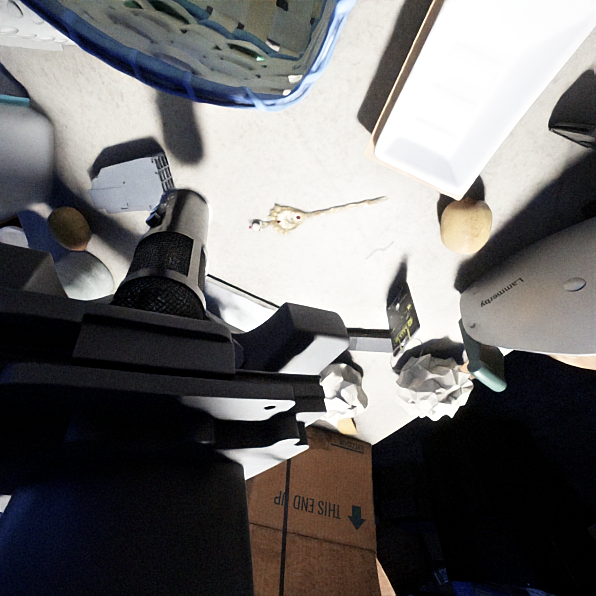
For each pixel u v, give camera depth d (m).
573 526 1.362
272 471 0.508
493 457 1.515
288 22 0.192
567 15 0.150
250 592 0.056
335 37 0.121
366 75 0.209
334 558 0.436
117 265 0.384
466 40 0.173
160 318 0.052
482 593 1.368
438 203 0.268
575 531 1.345
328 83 0.217
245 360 0.093
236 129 0.251
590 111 0.204
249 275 0.363
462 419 1.738
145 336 0.050
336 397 0.392
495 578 1.227
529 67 0.168
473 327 0.282
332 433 0.614
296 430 0.061
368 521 0.503
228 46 0.180
